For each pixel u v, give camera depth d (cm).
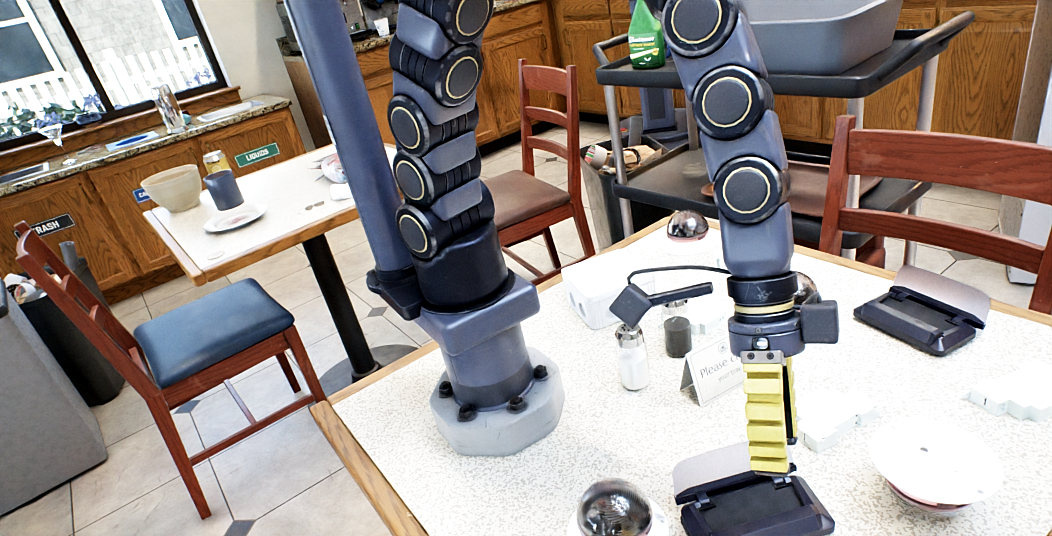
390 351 237.5
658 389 79.1
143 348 178.7
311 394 191.0
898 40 157.2
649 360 84.5
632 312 45.7
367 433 82.6
